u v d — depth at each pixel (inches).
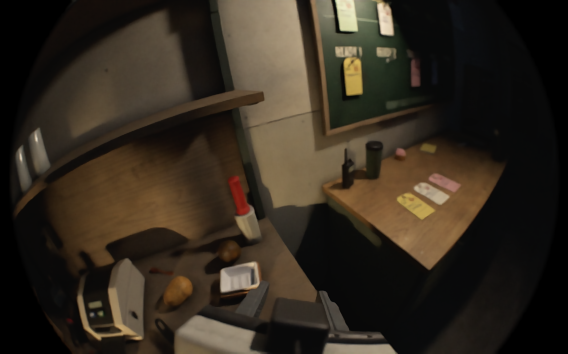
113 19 13.34
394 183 33.31
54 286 16.28
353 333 4.42
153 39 17.41
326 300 7.87
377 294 30.96
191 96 22.30
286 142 30.45
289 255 25.15
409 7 27.84
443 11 31.81
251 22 21.25
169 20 17.19
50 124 14.01
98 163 19.46
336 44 26.05
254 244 27.69
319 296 8.66
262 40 22.84
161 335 16.15
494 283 34.84
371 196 31.45
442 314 36.10
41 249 16.25
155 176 23.70
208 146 25.38
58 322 10.59
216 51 20.25
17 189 10.69
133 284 19.41
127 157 21.12
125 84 18.09
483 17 45.27
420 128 44.38
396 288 25.53
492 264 40.57
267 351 3.30
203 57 20.93
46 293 14.92
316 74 27.86
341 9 23.38
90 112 17.05
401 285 24.30
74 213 19.41
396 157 40.25
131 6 12.92
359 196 32.02
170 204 26.04
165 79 20.10
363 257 32.24
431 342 30.92
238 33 21.30
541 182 54.40
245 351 3.17
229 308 19.43
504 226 49.76
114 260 24.77
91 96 16.40
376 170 34.49
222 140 25.87
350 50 27.33
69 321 12.09
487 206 42.06
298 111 29.18
